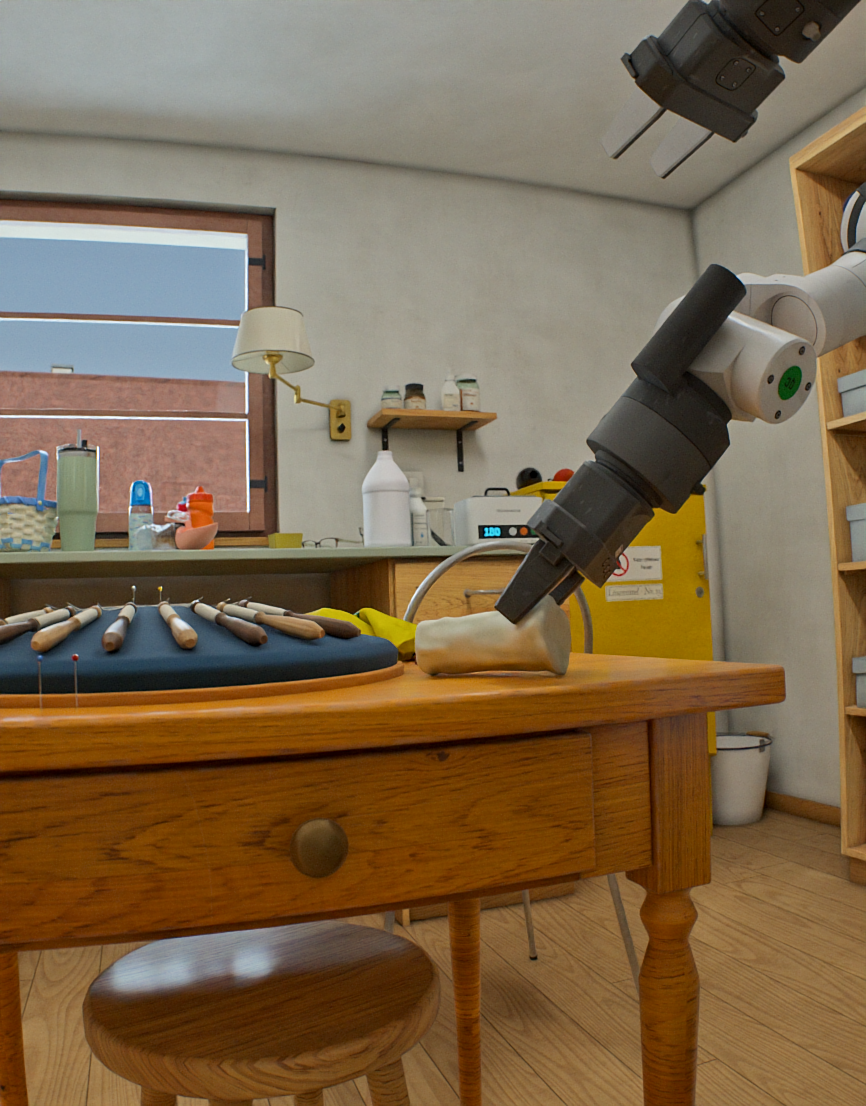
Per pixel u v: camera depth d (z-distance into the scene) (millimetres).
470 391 2776
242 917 487
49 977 1674
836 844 2403
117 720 460
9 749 439
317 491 2726
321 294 2785
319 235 2800
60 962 1758
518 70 2368
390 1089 657
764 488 2965
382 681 647
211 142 2678
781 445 2876
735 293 594
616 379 3128
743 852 2419
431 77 2392
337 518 2740
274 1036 581
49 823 457
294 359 2473
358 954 736
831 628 2658
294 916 511
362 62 2303
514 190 3060
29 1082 1246
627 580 2535
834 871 2163
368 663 642
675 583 2591
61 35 2060
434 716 520
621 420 622
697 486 629
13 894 446
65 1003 1553
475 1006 1009
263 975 692
